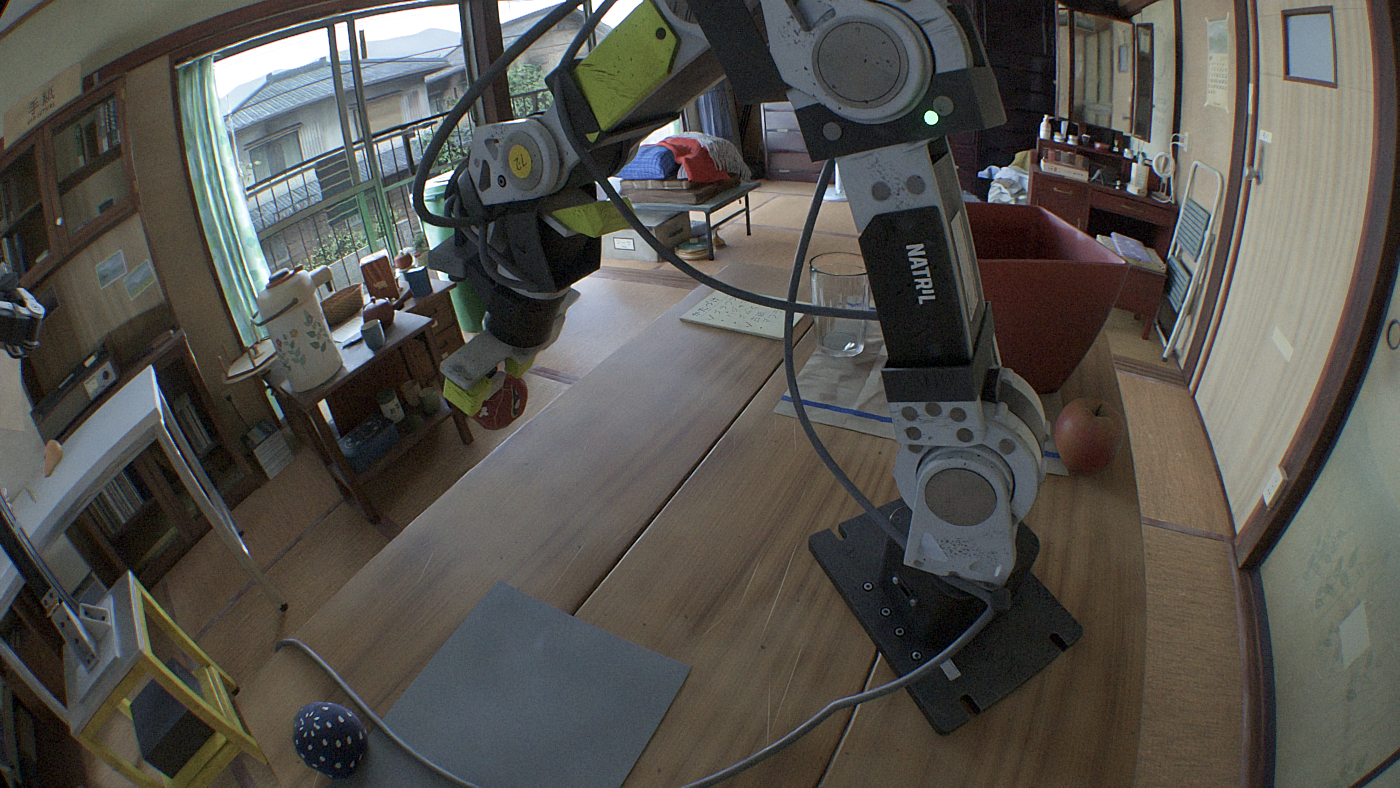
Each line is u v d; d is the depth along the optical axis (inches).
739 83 7.59
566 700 11.53
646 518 16.78
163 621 24.73
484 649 12.73
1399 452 13.42
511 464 19.38
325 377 46.47
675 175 109.48
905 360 9.09
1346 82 13.98
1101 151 80.29
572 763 10.07
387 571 14.97
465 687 11.66
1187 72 56.88
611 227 12.65
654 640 13.06
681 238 119.29
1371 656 10.54
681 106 10.94
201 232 51.41
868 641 12.48
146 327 44.75
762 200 153.64
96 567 32.16
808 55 6.79
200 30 36.08
